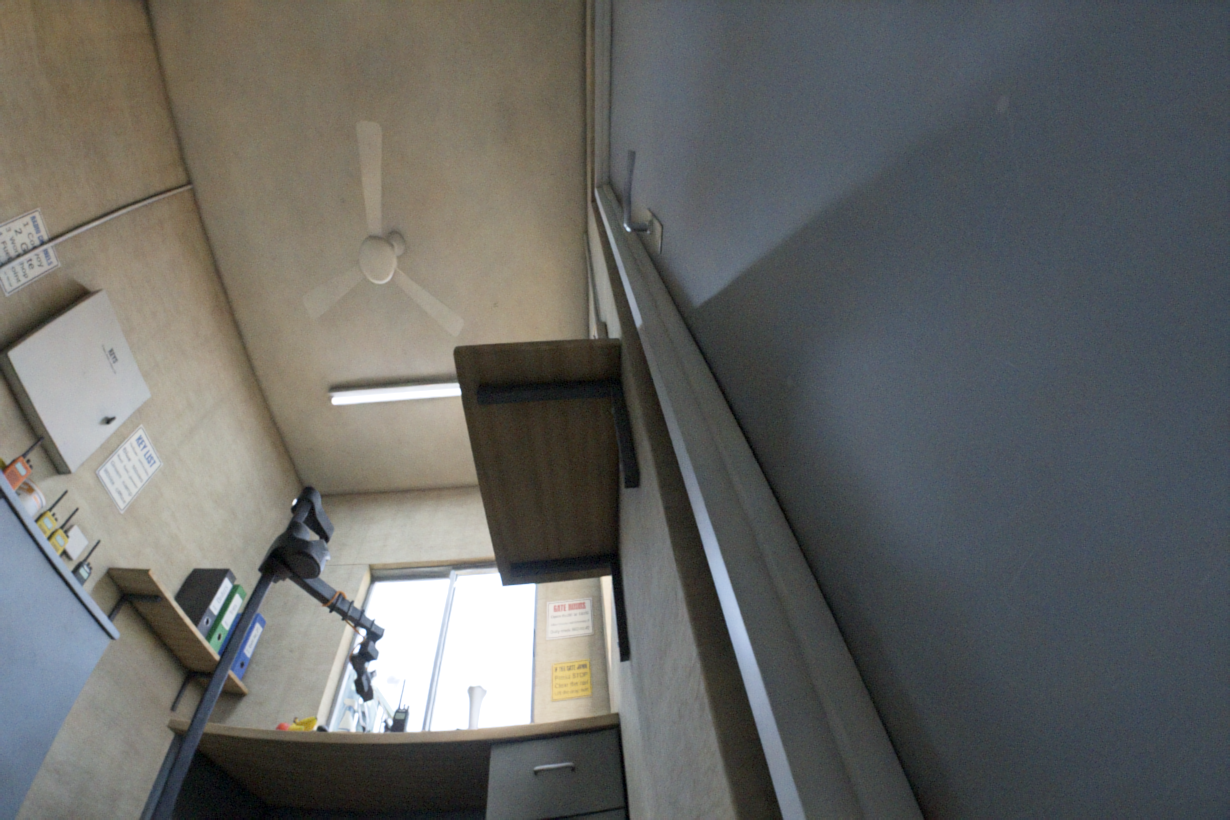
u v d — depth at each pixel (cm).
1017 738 11.6
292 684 167.5
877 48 17.3
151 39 115.2
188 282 156.2
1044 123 10.0
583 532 92.7
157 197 131.8
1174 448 7.0
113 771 95.2
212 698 78.8
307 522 136.0
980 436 13.9
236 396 193.3
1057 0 8.6
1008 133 11.4
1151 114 6.6
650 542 49.2
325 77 150.8
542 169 192.2
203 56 129.2
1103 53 7.6
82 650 74.3
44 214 79.1
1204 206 5.7
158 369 139.2
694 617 31.9
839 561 23.7
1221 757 5.0
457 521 256.2
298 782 115.0
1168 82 6.0
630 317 75.9
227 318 185.5
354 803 128.4
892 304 18.5
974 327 13.9
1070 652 9.9
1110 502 8.9
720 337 43.3
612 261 102.5
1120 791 7.6
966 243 13.9
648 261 78.1
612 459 83.5
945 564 15.7
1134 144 7.3
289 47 140.3
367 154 151.7
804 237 26.0
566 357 70.5
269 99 147.7
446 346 228.0
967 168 13.4
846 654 22.2
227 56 133.1
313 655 180.1
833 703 20.1
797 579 26.1
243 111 146.3
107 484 110.7
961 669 14.6
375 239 167.8
